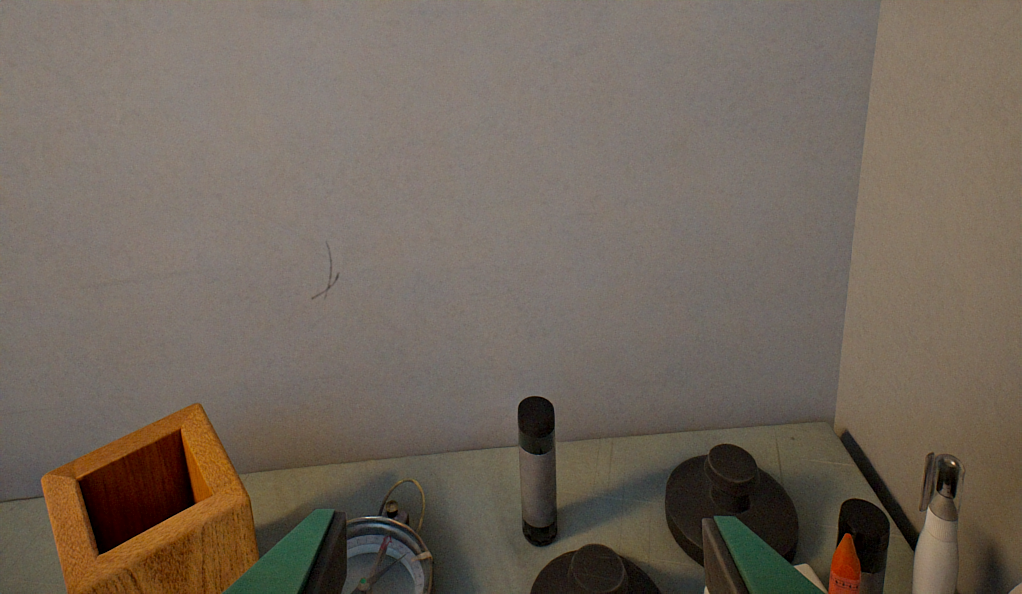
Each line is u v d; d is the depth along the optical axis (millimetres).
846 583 380
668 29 492
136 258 519
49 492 419
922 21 457
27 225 507
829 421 597
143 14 468
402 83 492
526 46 490
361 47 483
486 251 534
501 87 497
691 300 556
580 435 588
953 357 456
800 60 504
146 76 481
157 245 517
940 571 375
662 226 536
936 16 445
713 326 564
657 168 522
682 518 485
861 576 400
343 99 493
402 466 549
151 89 483
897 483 523
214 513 401
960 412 455
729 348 571
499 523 506
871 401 544
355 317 544
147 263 521
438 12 479
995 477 433
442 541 498
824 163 528
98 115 486
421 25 481
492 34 486
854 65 507
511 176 517
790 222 541
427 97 496
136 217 510
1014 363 410
